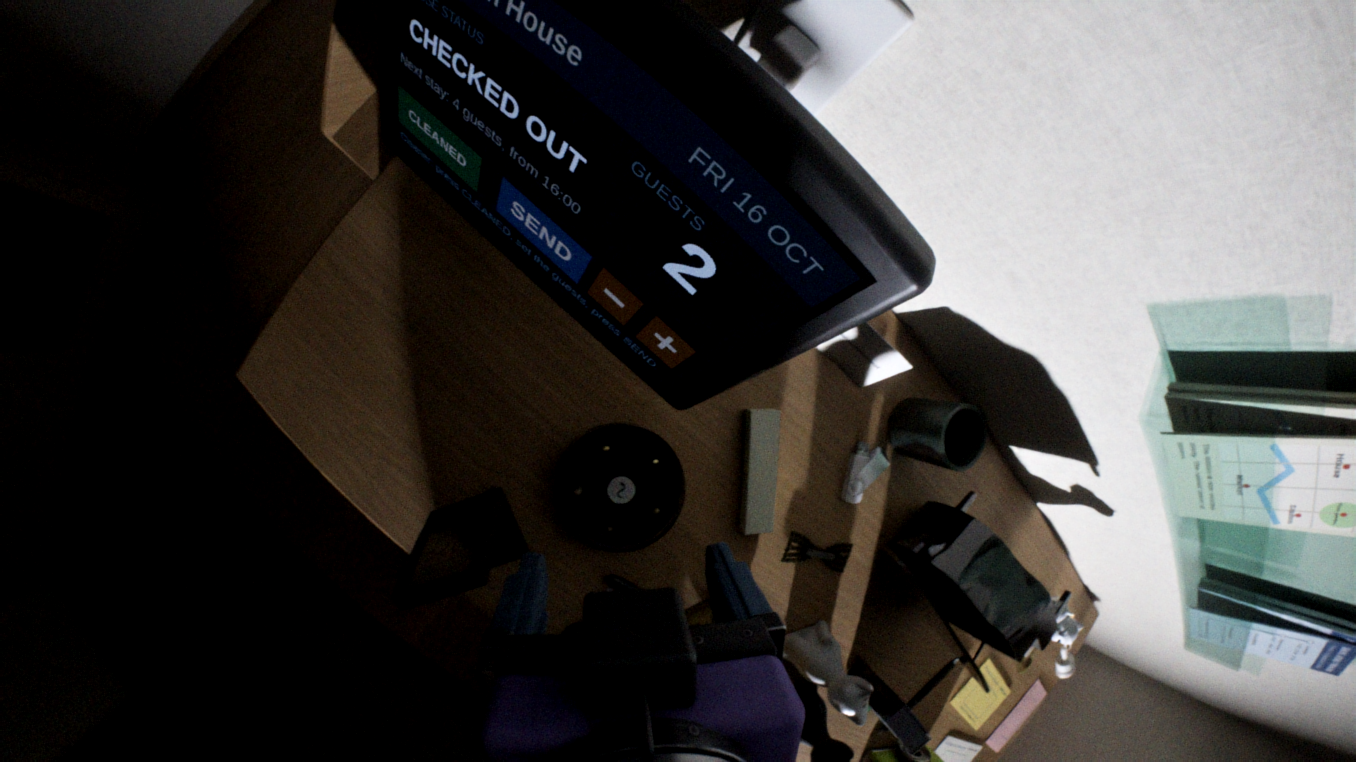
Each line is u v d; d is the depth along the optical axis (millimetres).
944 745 445
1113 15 90
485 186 214
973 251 266
